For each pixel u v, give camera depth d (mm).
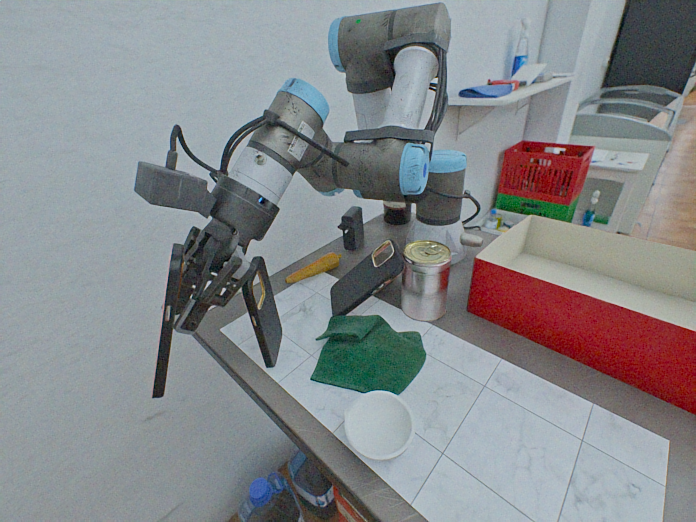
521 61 1572
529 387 398
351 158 406
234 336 514
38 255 526
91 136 530
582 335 407
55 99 486
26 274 522
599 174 1999
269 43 702
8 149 466
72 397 627
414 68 421
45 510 653
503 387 400
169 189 286
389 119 411
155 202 282
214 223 375
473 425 362
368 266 523
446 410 380
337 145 423
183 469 884
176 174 287
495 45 1481
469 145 1599
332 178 427
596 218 2279
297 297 589
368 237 771
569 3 1739
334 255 652
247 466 1083
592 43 1963
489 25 1385
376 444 345
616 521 281
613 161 2006
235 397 946
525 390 395
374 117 546
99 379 653
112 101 536
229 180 340
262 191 350
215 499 1016
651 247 511
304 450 367
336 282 568
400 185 392
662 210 2802
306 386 423
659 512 284
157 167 294
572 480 310
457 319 511
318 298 581
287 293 601
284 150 353
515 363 431
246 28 657
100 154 545
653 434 340
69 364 606
